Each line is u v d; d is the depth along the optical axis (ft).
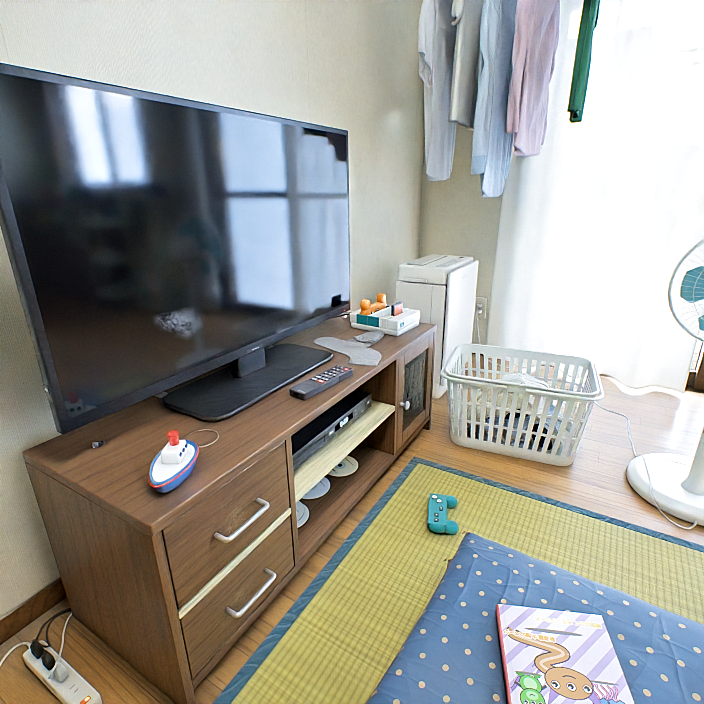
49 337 2.359
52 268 2.316
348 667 2.910
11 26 2.590
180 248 2.967
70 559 2.937
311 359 4.150
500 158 6.040
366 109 5.993
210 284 3.238
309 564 3.733
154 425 3.101
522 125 5.124
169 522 2.267
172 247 2.913
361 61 5.703
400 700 2.338
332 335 4.975
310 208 4.103
